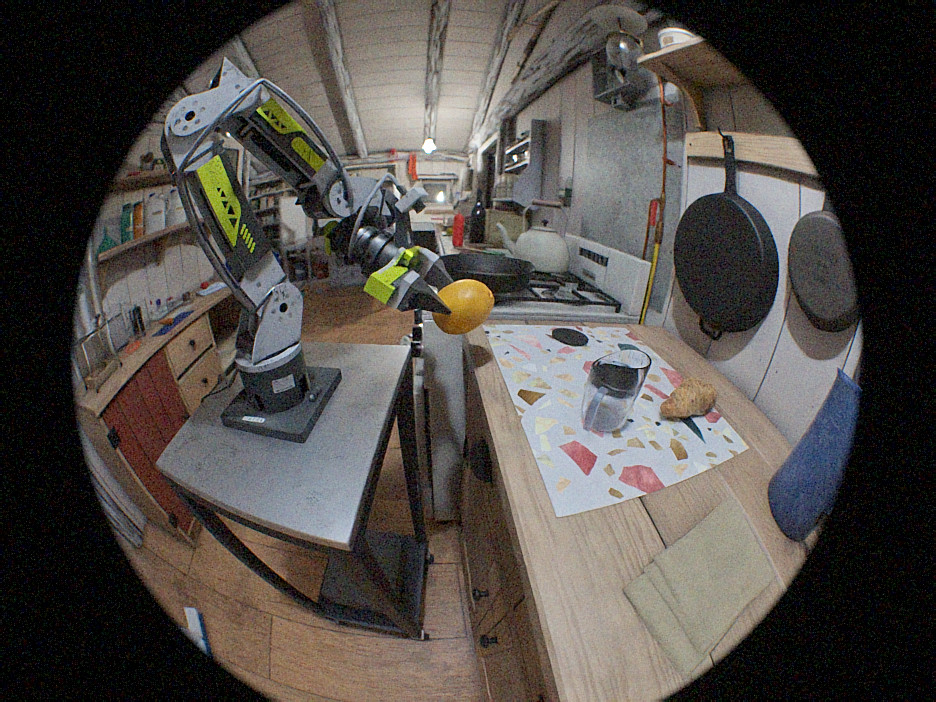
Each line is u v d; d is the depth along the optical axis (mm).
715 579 126
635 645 105
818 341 202
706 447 291
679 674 59
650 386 422
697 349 558
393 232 373
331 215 326
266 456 265
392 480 1276
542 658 125
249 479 232
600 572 176
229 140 1190
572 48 604
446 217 4132
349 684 396
